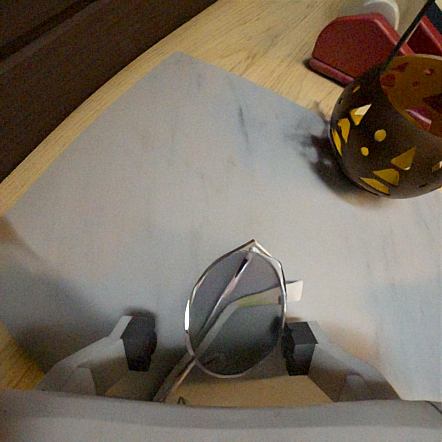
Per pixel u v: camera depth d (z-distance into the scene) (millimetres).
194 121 150
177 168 138
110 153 143
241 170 137
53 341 106
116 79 170
